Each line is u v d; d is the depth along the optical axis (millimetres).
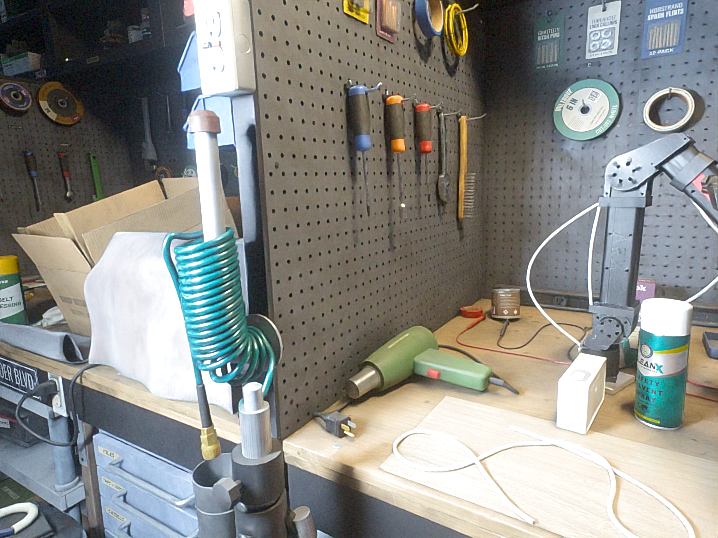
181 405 824
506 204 1384
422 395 827
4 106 1875
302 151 690
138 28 1754
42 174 2027
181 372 836
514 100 1325
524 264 1386
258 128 613
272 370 616
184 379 834
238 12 563
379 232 901
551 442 655
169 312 885
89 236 1001
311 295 733
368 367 824
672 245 1184
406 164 976
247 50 578
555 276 1347
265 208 633
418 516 592
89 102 2168
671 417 695
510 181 1367
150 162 2264
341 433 697
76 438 1029
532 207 1347
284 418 699
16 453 1398
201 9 568
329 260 767
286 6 642
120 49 1744
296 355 712
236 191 1984
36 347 1048
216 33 560
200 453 827
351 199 810
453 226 1229
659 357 686
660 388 692
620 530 502
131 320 944
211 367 581
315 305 744
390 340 897
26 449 1417
